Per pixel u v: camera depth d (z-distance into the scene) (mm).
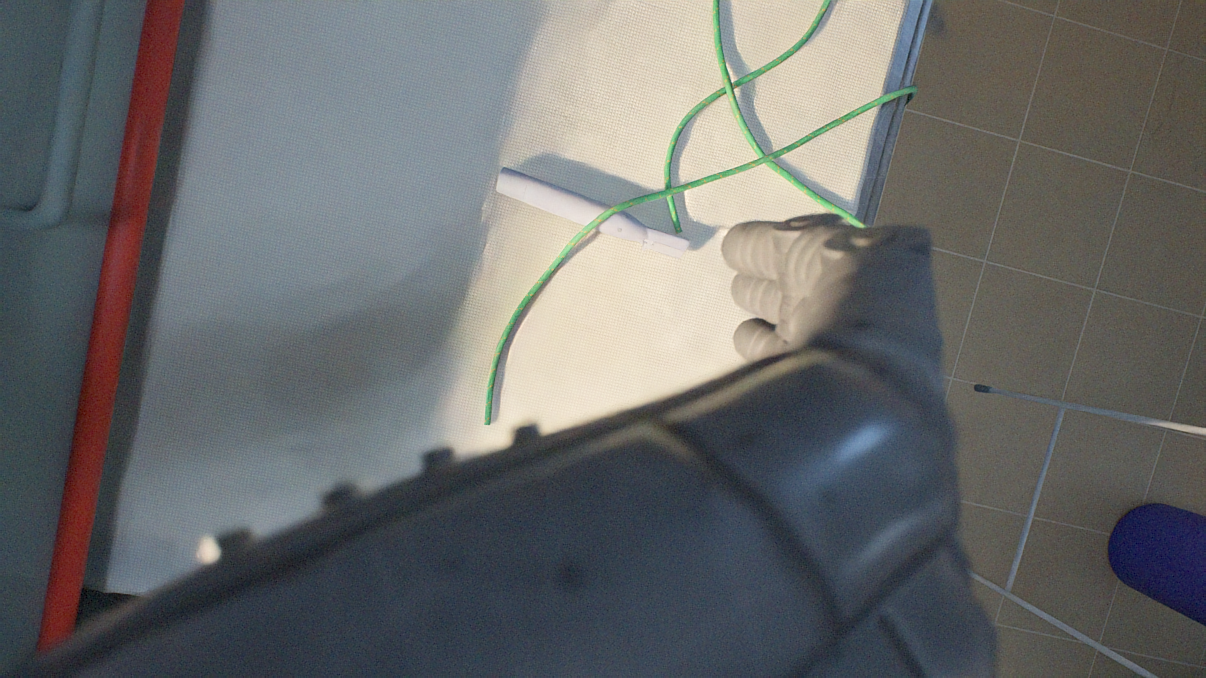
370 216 310
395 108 305
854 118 321
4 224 207
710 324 326
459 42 304
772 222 88
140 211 271
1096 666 1284
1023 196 1181
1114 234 1199
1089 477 1244
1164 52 1171
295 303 311
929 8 319
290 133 303
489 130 308
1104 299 1210
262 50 298
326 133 304
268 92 301
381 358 315
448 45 304
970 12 1143
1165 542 1146
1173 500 1259
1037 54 1157
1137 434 1241
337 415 317
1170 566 1122
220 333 311
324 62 300
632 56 310
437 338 316
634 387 325
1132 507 1256
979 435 1221
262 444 315
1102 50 1164
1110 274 1207
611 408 326
